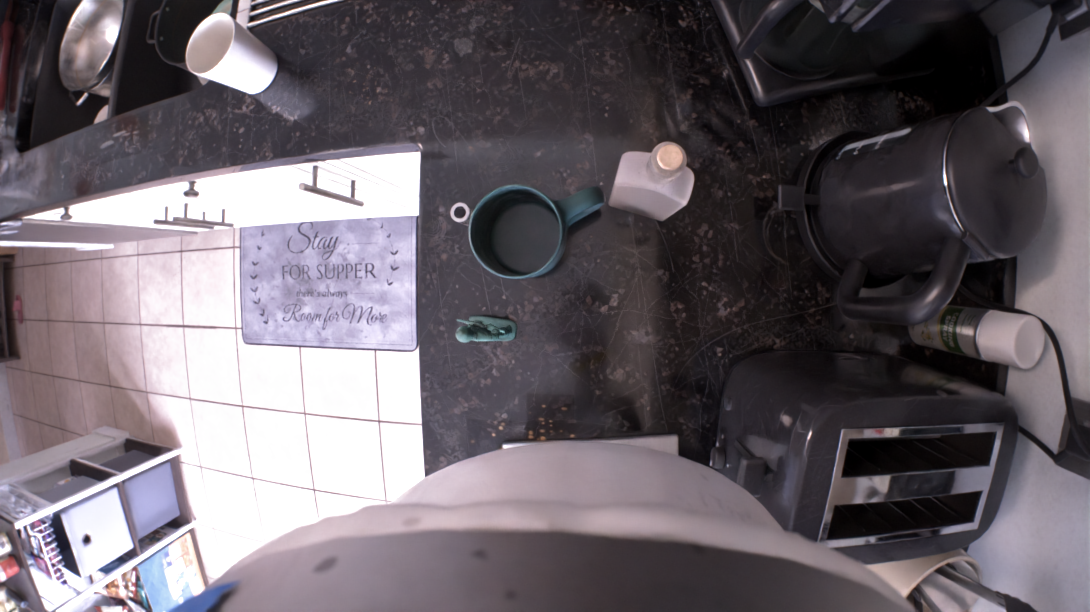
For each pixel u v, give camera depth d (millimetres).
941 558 328
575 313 501
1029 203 236
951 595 327
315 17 493
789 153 461
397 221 1433
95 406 1681
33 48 561
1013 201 238
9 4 537
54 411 1734
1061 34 238
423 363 523
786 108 455
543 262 497
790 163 462
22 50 553
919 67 381
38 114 616
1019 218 239
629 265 491
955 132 244
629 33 464
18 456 1810
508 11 473
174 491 1592
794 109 454
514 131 487
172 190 716
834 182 399
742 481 339
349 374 1508
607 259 492
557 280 500
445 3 478
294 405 1544
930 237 293
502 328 487
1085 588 217
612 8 462
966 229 253
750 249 476
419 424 1503
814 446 304
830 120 451
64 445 1404
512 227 495
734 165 469
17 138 578
